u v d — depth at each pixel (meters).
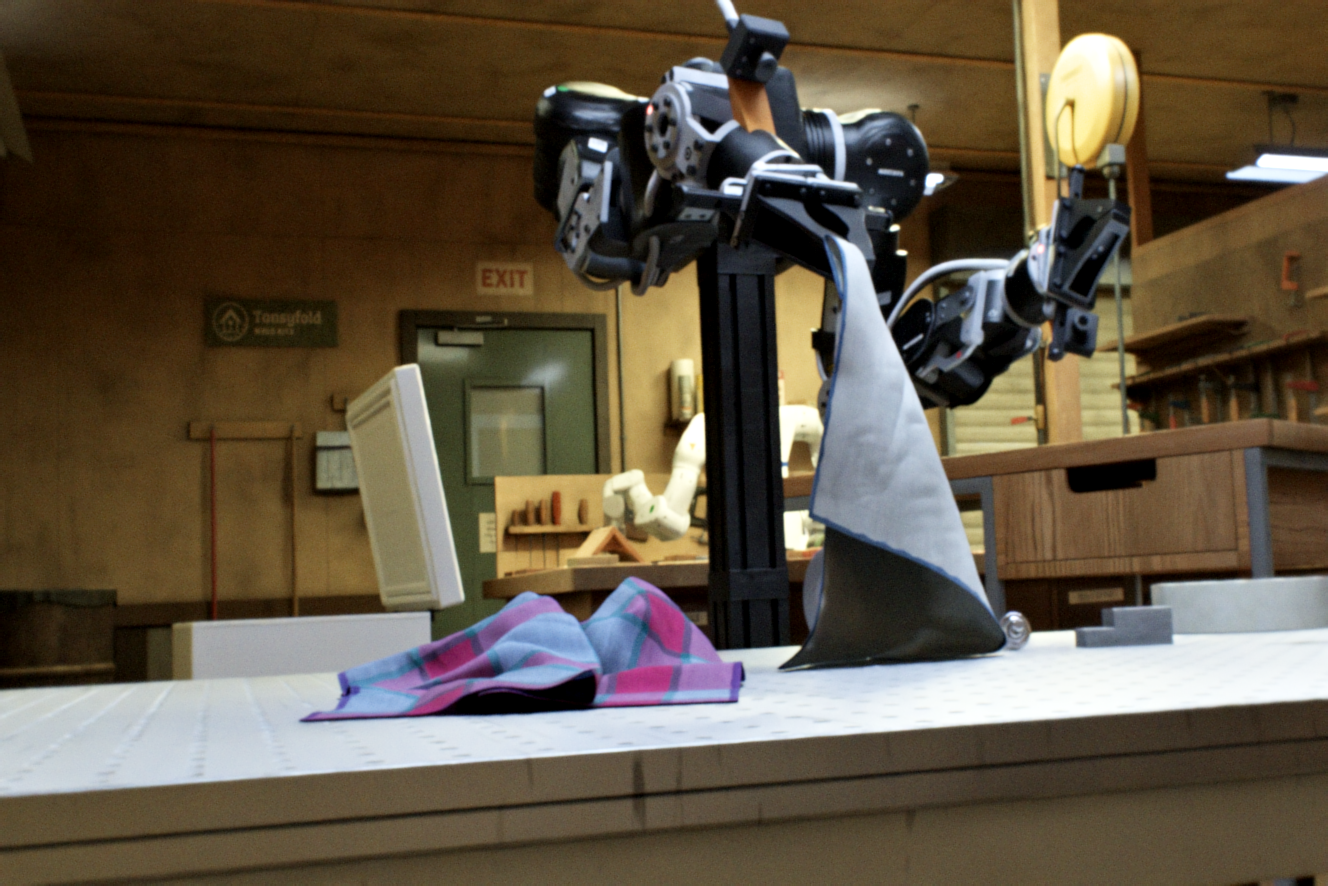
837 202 0.972
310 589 7.160
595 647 0.737
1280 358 5.769
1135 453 2.298
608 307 7.777
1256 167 7.377
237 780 0.404
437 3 5.876
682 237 1.123
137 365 7.003
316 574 7.175
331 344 7.286
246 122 7.164
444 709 0.655
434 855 0.428
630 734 0.481
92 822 0.393
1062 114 4.317
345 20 6.001
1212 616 1.164
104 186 7.030
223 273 7.168
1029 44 4.511
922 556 0.879
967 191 8.537
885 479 0.880
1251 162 7.288
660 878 0.447
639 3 5.966
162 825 0.398
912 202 1.514
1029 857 0.483
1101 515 2.332
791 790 0.451
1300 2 6.270
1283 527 2.257
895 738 0.461
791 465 8.026
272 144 7.300
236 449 7.111
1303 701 0.506
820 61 6.701
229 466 7.093
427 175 7.534
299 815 0.408
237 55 6.317
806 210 0.963
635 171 1.116
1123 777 0.484
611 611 0.774
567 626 0.745
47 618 6.190
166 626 6.936
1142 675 0.670
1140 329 6.597
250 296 7.198
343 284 7.347
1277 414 5.728
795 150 1.456
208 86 6.664
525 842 0.427
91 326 6.953
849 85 7.033
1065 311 1.300
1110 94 4.123
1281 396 5.765
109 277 6.999
